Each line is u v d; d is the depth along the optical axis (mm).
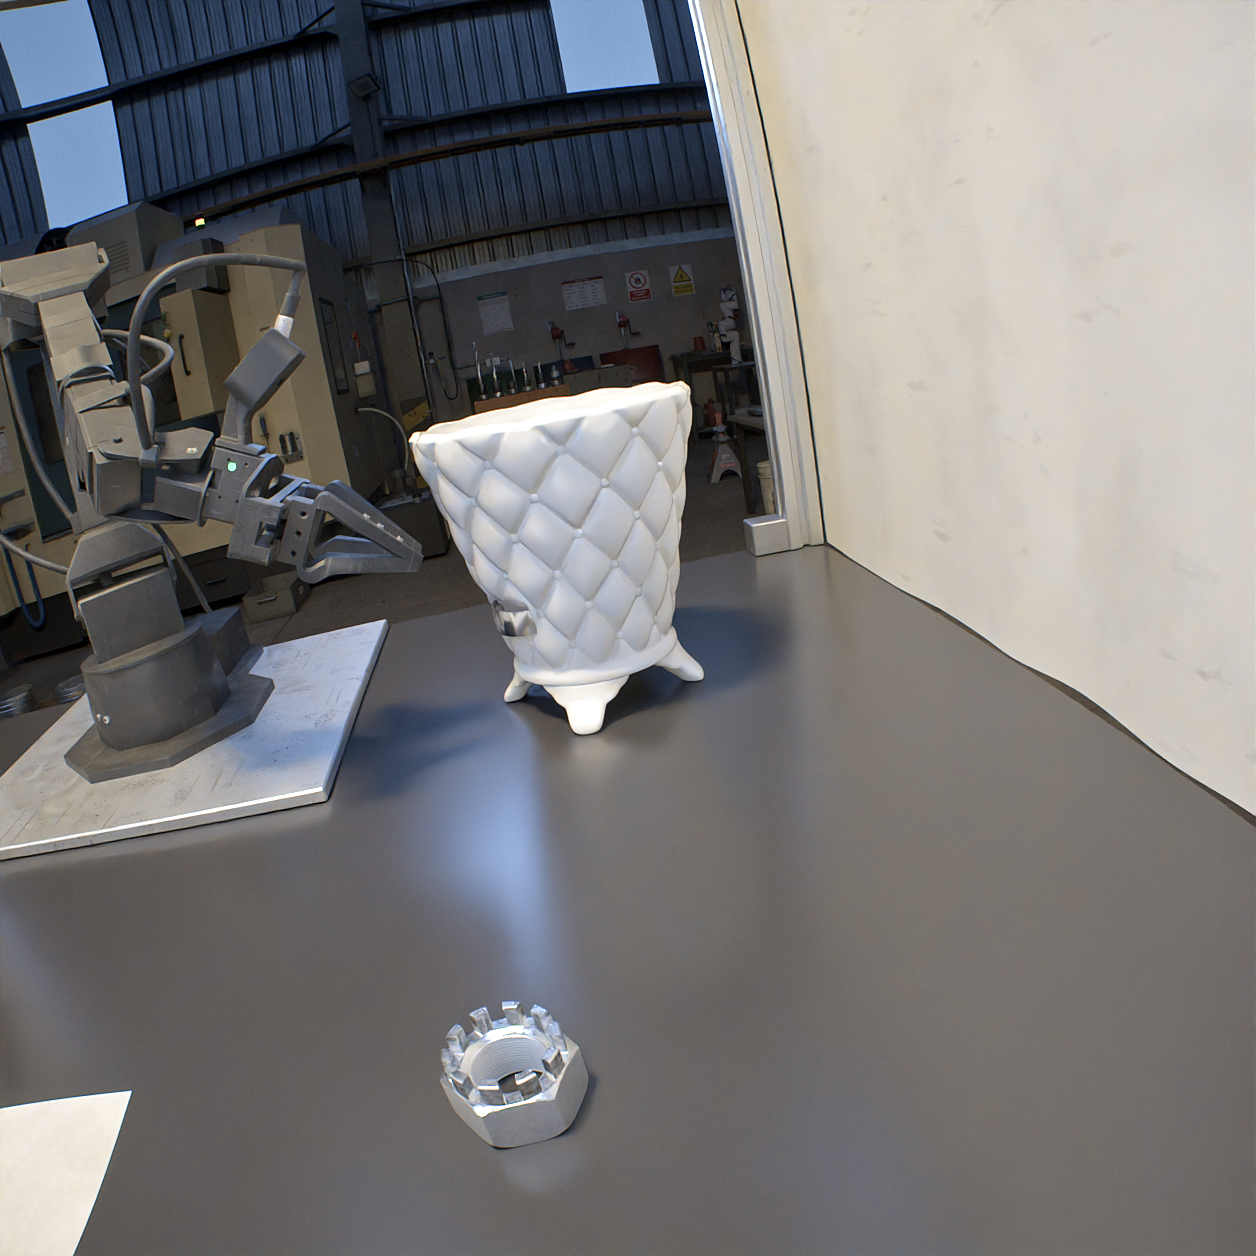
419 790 542
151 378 508
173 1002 358
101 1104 289
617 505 527
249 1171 258
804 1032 301
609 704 623
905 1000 305
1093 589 473
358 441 5368
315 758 588
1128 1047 250
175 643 648
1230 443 319
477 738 604
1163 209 309
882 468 732
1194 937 289
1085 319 409
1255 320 281
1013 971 305
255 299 4240
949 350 569
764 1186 237
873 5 488
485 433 491
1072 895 337
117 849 516
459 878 440
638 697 626
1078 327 418
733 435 7670
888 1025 295
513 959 371
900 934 342
